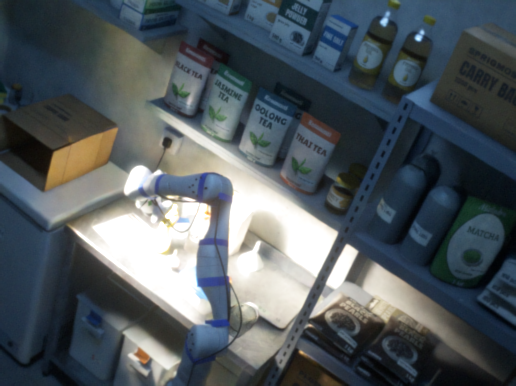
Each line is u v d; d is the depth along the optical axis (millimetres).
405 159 2364
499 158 1768
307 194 2403
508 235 1954
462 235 1934
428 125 1845
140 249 2600
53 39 3123
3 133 2744
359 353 2316
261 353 2355
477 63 1800
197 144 2861
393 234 2067
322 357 2260
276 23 2281
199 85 2519
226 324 1921
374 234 2082
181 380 1969
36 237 2635
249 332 2423
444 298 1968
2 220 2724
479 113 1835
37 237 2632
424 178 2002
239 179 2802
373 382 2219
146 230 2705
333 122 2510
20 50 3262
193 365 1890
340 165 2546
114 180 2914
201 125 2548
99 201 2781
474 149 1797
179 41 2757
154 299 2442
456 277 1991
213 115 2493
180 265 2601
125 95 2989
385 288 2597
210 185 1947
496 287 1931
